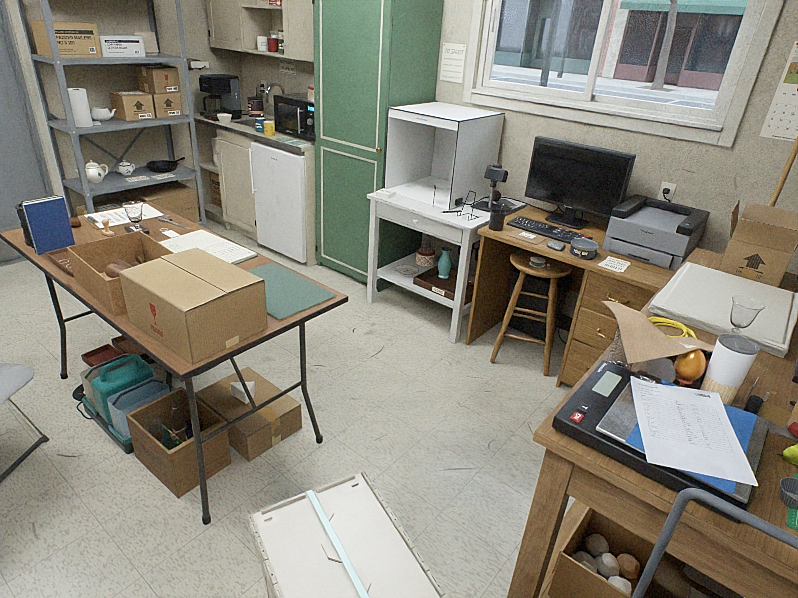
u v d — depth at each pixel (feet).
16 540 6.153
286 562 4.583
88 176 12.264
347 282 12.519
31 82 11.361
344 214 11.992
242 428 7.326
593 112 9.317
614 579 5.185
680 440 3.751
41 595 5.611
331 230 12.465
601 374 4.516
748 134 8.022
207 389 8.021
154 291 5.166
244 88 15.368
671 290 6.149
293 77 13.918
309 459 7.530
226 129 13.210
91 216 8.323
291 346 10.014
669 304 5.828
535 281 10.302
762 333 5.378
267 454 7.566
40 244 7.056
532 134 10.219
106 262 6.714
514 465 7.663
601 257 8.456
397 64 10.026
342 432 8.052
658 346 4.377
